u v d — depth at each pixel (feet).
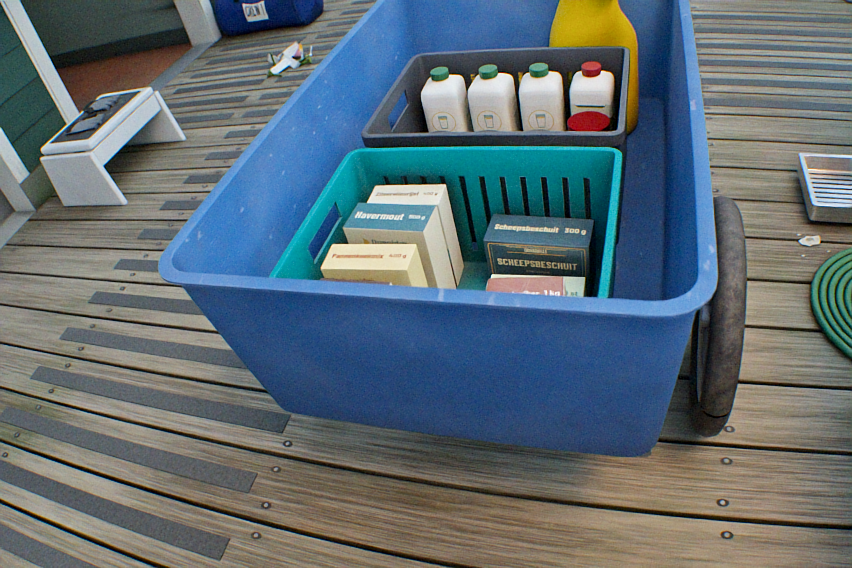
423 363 2.270
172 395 4.528
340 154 3.551
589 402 2.188
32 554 3.691
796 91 5.874
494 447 3.732
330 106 3.434
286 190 3.072
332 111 3.456
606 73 3.416
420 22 4.416
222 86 8.670
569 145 2.880
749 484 3.196
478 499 3.502
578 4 3.519
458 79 3.706
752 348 3.833
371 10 3.917
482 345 2.086
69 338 5.267
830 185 4.642
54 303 5.724
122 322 5.282
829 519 2.929
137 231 6.320
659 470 3.392
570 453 3.597
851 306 3.802
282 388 2.754
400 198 3.012
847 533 2.846
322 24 9.722
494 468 3.630
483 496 3.510
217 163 6.992
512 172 2.921
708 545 3.011
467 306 1.946
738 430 3.449
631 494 3.328
